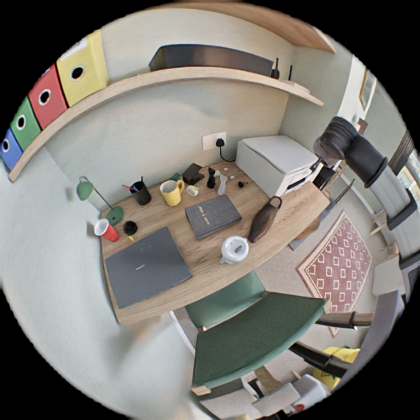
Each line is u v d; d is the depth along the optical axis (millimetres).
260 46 196
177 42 151
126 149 441
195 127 519
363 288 713
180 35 123
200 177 682
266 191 607
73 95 70
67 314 135
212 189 641
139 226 535
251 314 392
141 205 596
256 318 342
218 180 676
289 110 563
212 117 507
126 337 293
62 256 226
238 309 552
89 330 170
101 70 84
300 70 282
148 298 356
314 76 248
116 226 536
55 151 224
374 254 915
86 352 97
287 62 270
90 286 299
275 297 418
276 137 641
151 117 389
